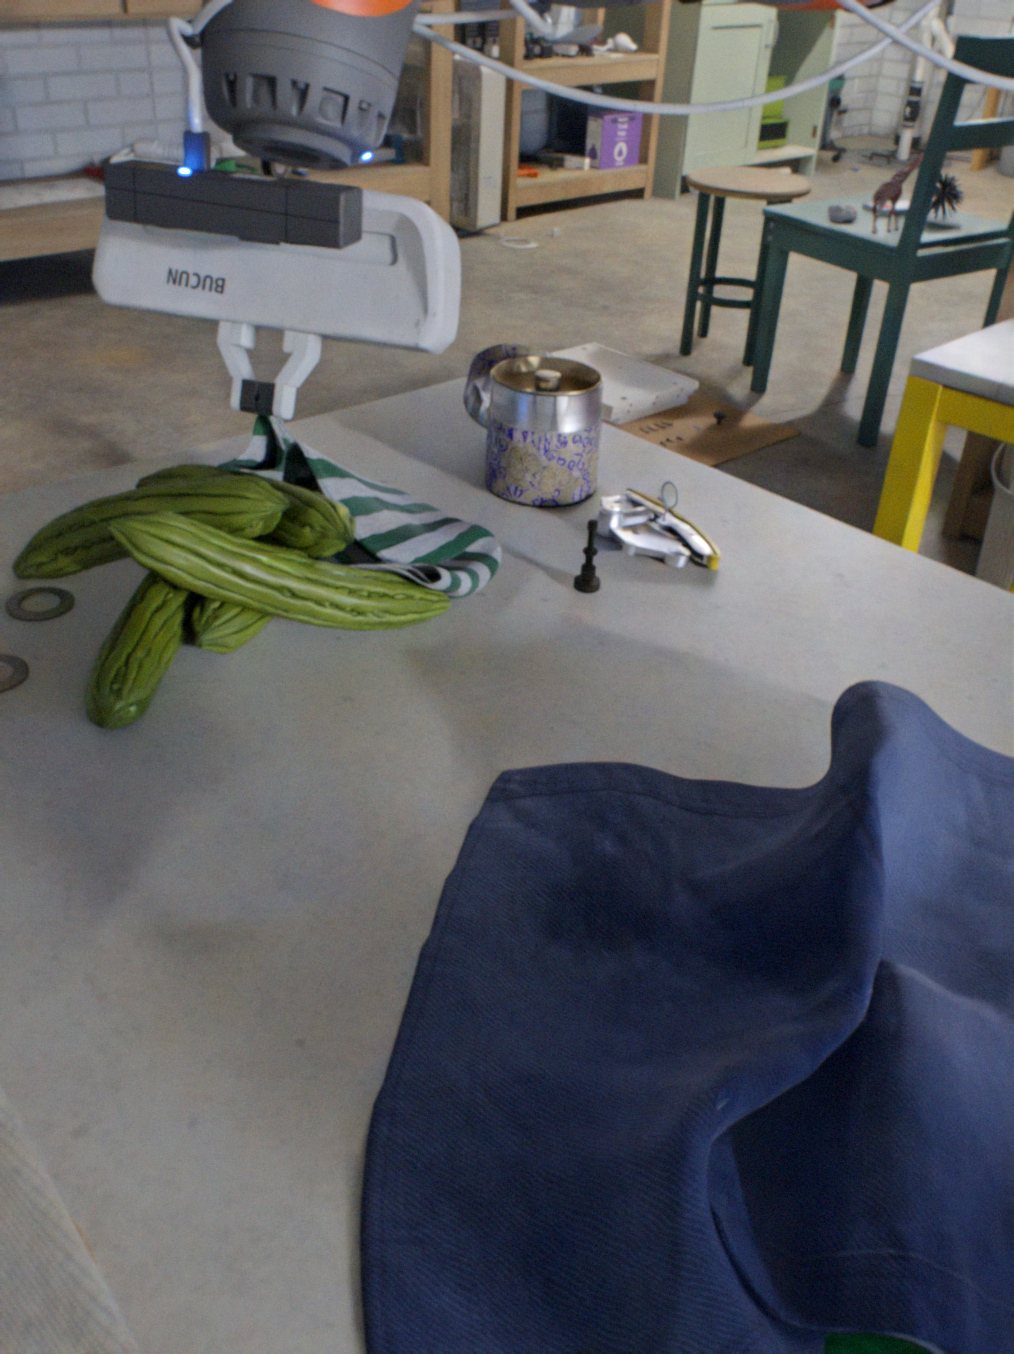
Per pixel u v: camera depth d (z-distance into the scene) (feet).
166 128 13.514
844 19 20.210
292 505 2.202
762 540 2.750
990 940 1.716
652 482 2.985
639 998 1.576
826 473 9.323
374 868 1.796
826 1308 1.231
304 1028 1.546
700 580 2.580
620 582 2.557
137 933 1.668
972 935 1.726
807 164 18.576
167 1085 1.466
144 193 2.053
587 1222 1.270
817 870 1.608
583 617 2.429
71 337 11.060
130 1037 1.522
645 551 2.632
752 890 1.687
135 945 1.650
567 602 2.476
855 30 20.505
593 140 16.084
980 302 13.370
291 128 2.159
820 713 2.187
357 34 2.108
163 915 1.698
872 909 1.525
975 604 2.549
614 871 1.746
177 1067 1.488
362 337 2.227
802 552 2.710
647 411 10.073
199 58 13.438
